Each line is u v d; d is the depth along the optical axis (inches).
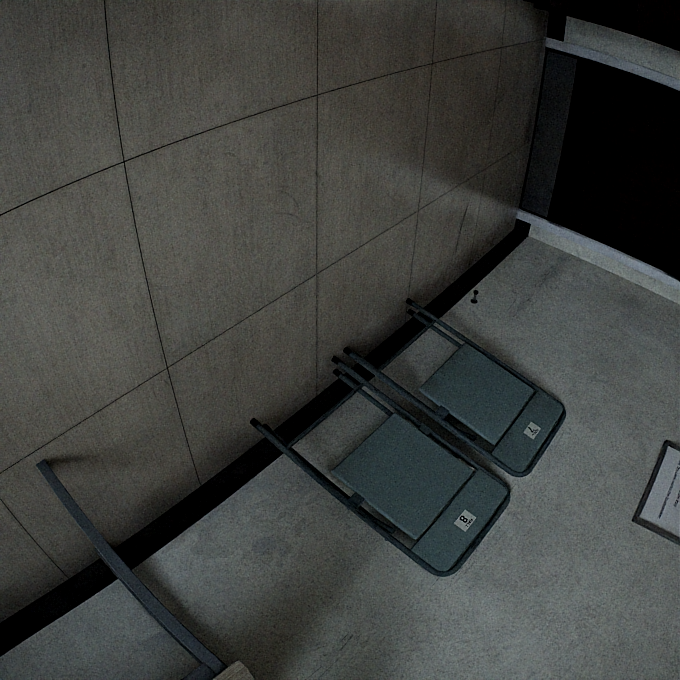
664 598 50.72
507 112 97.60
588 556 58.76
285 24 49.15
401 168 76.05
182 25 40.85
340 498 65.22
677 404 79.71
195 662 48.42
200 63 44.00
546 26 97.84
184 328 55.90
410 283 93.45
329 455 75.05
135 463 57.81
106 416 51.75
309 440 77.24
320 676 47.88
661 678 42.28
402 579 58.85
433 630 52.63
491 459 72.04
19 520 46.35
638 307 102.59
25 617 49.05
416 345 94.19
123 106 40.17
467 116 85.42
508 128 100.86
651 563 55.71
